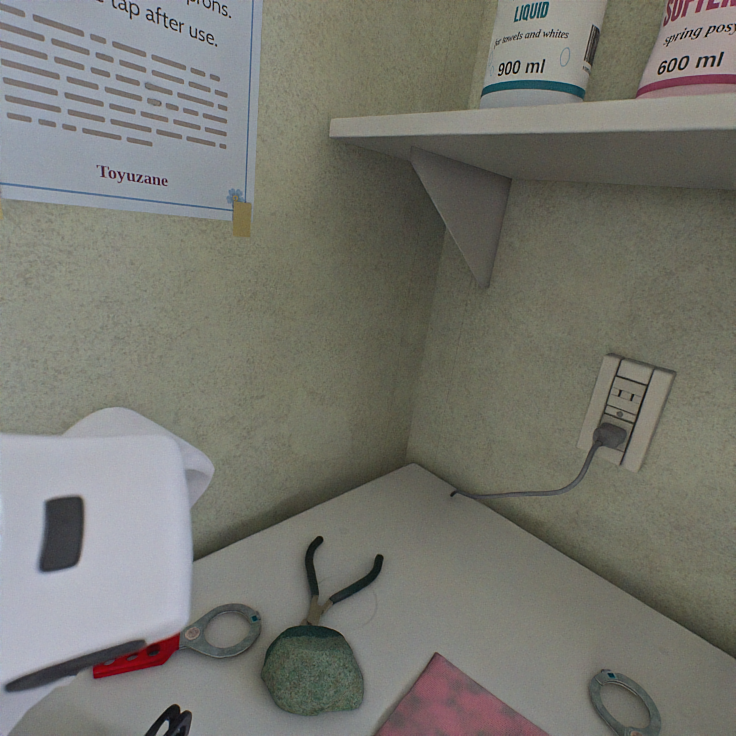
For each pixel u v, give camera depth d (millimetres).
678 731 357
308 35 414
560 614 453
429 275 656
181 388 435
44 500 129
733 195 418
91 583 122
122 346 384
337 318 553
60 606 117
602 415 507
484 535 554
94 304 359
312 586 434
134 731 306
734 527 451
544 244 550
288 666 331
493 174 533
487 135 332
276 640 358
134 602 123
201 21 348
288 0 392
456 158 465
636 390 477
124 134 336
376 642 395
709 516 465
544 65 366
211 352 446
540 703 363
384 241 568
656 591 511
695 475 469
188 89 357
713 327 442
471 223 533
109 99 323
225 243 421
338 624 407
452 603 448
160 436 155
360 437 661
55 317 343
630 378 480
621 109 266
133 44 323
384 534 531
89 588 121
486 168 507
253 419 510
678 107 246
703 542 472
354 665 346
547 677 386
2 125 288
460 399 670
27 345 336
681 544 487
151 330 398
